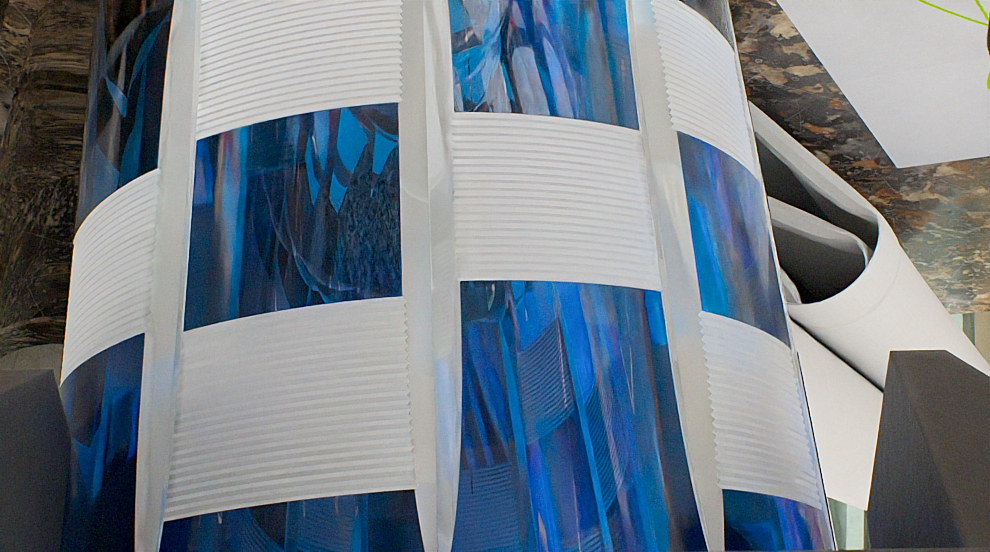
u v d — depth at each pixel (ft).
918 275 1.172
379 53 0.340
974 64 1.235
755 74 1.295
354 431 0.304
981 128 1.344
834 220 1.281
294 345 0.315
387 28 0.343
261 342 0.317
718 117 0.381
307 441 0.305
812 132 1.391
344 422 0.305
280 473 0.304
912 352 0.331
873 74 1.270
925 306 1.168
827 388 1.090
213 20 0.359
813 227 1.169
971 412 0.310
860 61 1.251
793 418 0.361
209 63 0.354
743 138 0.395
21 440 0.318
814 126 1.379
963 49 1.213
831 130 1.383
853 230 1.250
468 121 0.334
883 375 1.209
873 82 1.283
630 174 0.344
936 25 1.182
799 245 1.265
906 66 1.250
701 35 0.389
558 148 0.337
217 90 0.349
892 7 1.164
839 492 1.156
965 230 1.573
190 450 0.315
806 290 1.534
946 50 1.218
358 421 0.305
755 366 0.350
